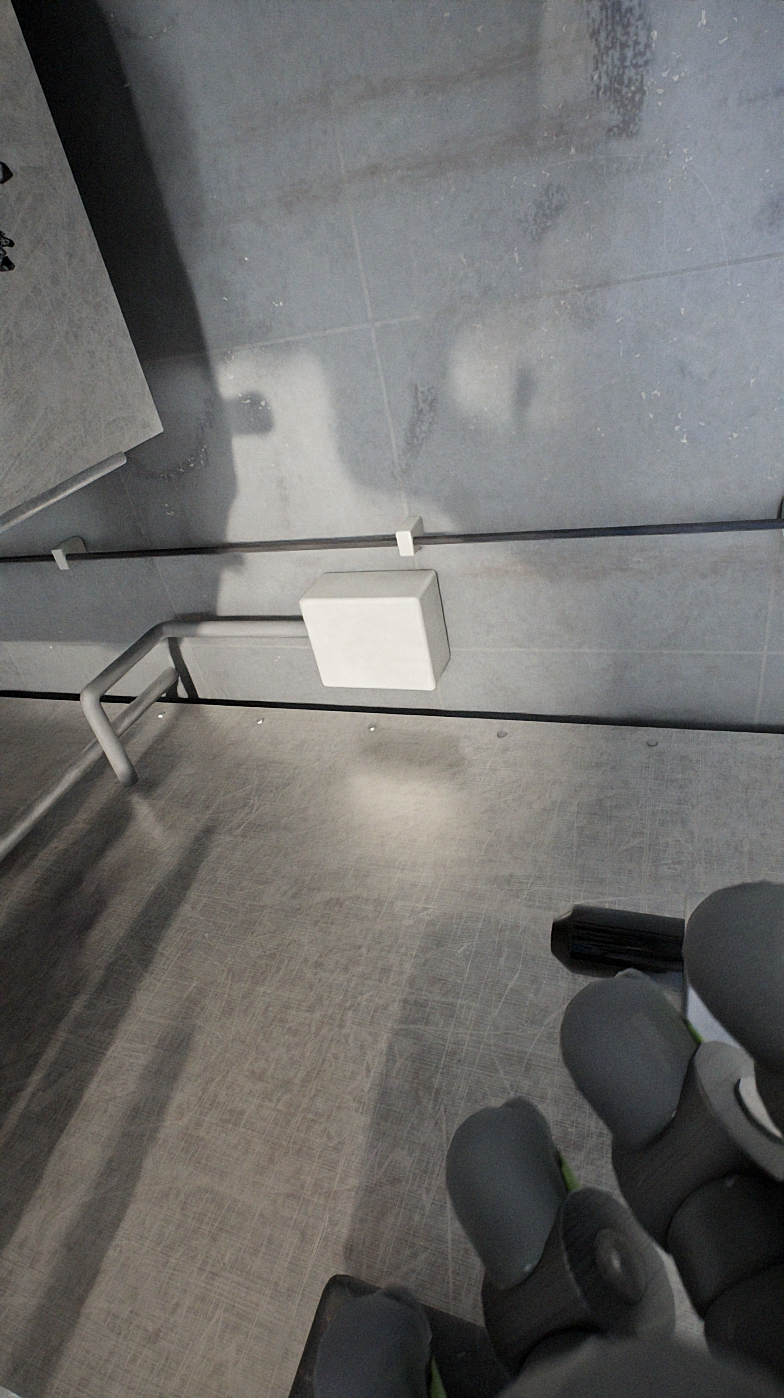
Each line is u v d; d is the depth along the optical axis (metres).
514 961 0.491
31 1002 0.540
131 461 0.709
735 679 0.632
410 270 0.527
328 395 0.603
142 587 0.805
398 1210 0.381
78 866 0.657
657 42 0.415
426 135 0.477
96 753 0.748
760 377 0.494
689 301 0.482
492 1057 0.439
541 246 0.492
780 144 0.423
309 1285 0.362
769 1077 0.064
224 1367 0.341
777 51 0.401
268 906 0.574
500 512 0.613
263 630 0.731
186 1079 0.466
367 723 0.756
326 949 0.529
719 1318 0.062
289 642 0.780
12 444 0.419
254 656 0.810
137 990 0.531
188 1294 0.368
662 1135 0.074
